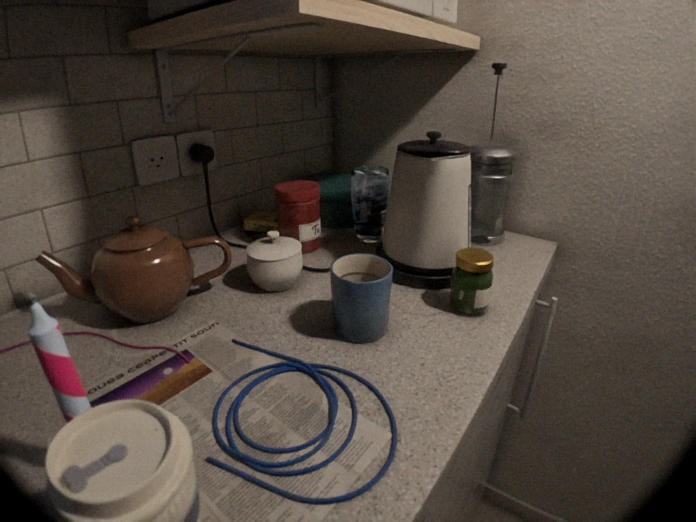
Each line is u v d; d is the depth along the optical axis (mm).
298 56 884
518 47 701
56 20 483
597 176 676
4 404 347
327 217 832
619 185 655
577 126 675
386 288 454
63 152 535
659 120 585
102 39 542
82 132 551
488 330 490
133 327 497
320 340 476
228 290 592
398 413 366
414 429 347
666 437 687
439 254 581
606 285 714
